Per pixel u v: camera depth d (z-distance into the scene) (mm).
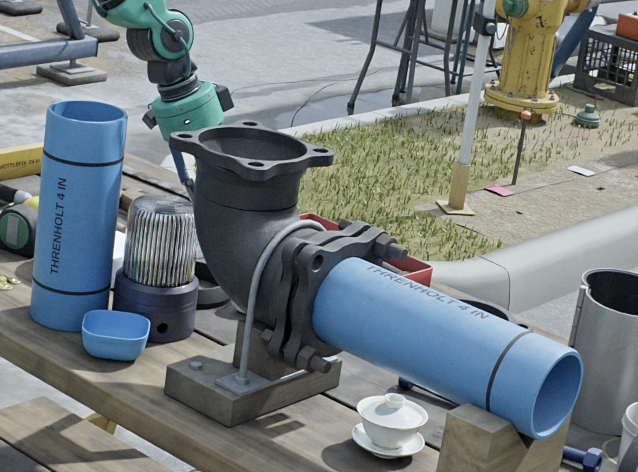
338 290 2138
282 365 2266
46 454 3087
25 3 7861
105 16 2369
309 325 2161
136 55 2433
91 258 2409
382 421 2168
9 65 6492
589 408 2360
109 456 3119
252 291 2191
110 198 2395
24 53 6534
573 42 7084
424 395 2407
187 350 2441
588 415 2363
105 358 2359
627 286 2477
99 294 2444
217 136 2314
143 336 2419
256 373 2272
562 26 8044
